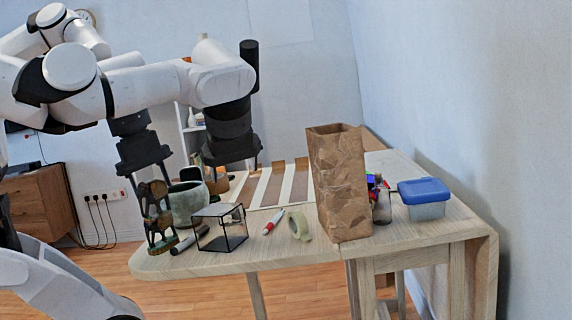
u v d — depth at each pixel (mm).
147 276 745
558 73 507
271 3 2723
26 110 482
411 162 1230
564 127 515
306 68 2817
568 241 532
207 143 812
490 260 723
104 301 798
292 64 2813
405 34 1345
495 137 768
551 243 584
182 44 2791
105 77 551
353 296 1164
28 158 2991
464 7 803
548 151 570
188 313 1948
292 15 2739
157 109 2866
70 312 758
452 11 877
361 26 2281
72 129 578
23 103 480
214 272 736
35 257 812
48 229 2649
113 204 3057
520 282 709
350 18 2694
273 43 2783
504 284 788
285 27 2757
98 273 2543
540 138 590
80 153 2973
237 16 2746
